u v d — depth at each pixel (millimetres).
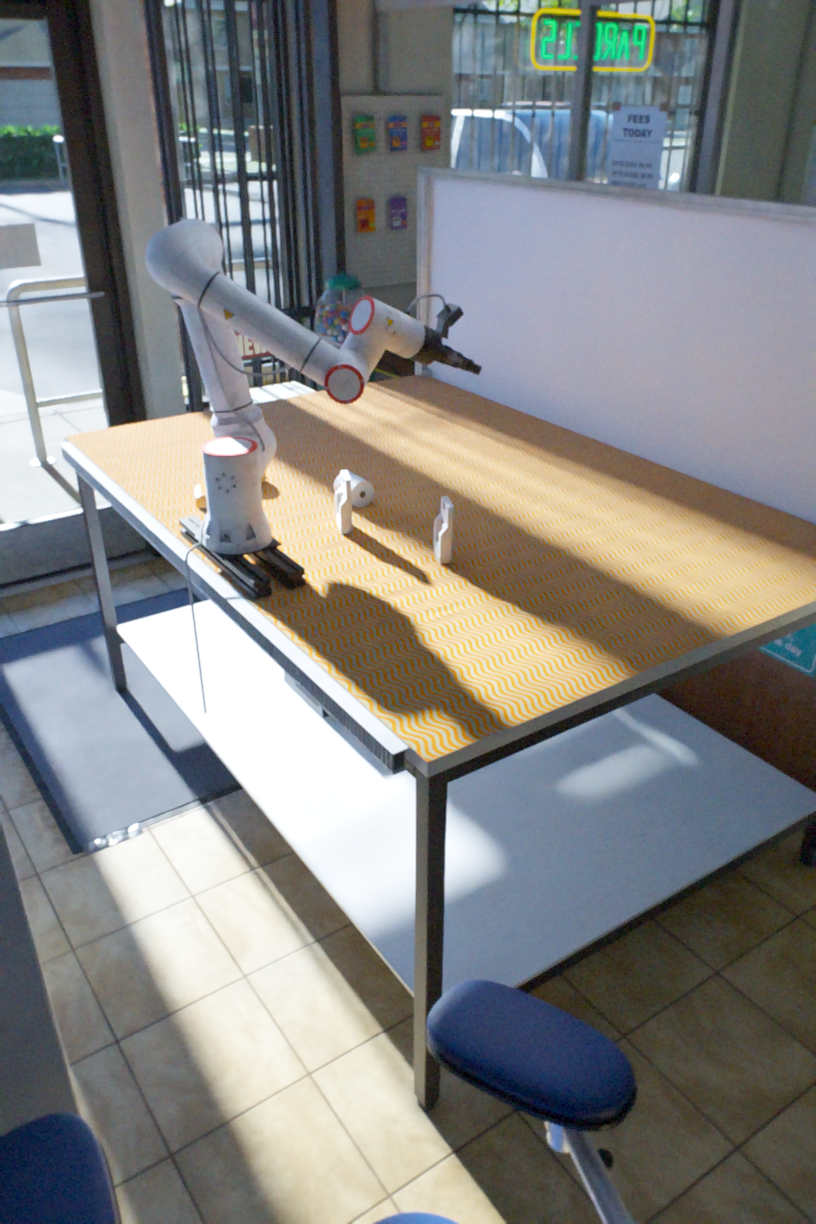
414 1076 1902
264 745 2605
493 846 2259
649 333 2543
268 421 2969
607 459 2672
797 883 2476
